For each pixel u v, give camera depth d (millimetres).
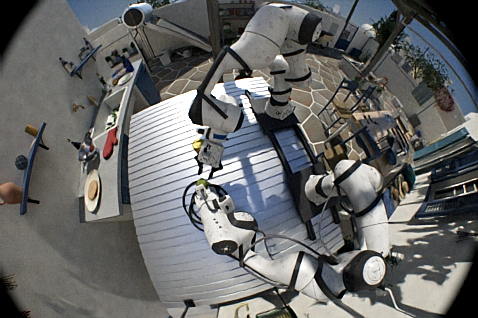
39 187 282
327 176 518
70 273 300
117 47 1881
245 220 365
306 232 627
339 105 1485
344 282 162
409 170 1010
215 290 532
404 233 538
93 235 687
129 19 987
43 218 264
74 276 318
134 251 1135
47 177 366
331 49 3301
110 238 876
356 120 1044
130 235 1191
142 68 1294
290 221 651
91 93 866
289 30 217
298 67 421
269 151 790
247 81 984
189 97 926
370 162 1016
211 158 526
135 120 876
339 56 3117
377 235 194
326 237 609
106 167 738
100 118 972
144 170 743
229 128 387
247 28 203
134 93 1191
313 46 3148
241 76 1754
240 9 2025
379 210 221
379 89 2047
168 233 631
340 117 1407
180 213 667
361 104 1547
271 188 709
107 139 785
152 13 1456
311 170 701
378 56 1219
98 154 775
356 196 297
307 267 233
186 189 697
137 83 1167
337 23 2178
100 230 792
